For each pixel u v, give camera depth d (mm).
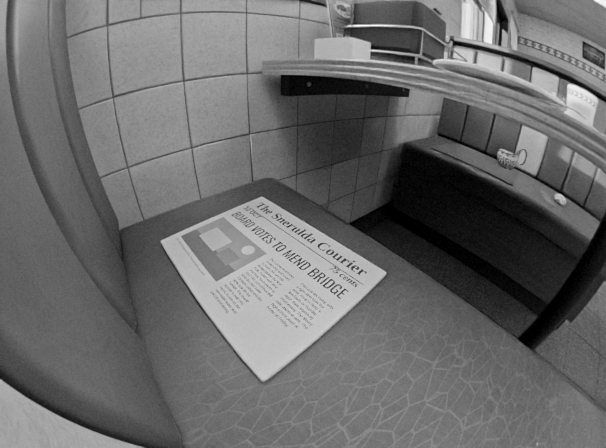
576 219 533
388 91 759
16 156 80
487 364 222
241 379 230
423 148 949
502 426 150
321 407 207
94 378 94
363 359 252
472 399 190
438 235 1101
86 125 340
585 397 116
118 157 419
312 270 359
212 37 412
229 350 258
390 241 1166
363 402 210
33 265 82
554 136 148
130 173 453
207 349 257
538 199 630
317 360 252
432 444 160
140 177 473
